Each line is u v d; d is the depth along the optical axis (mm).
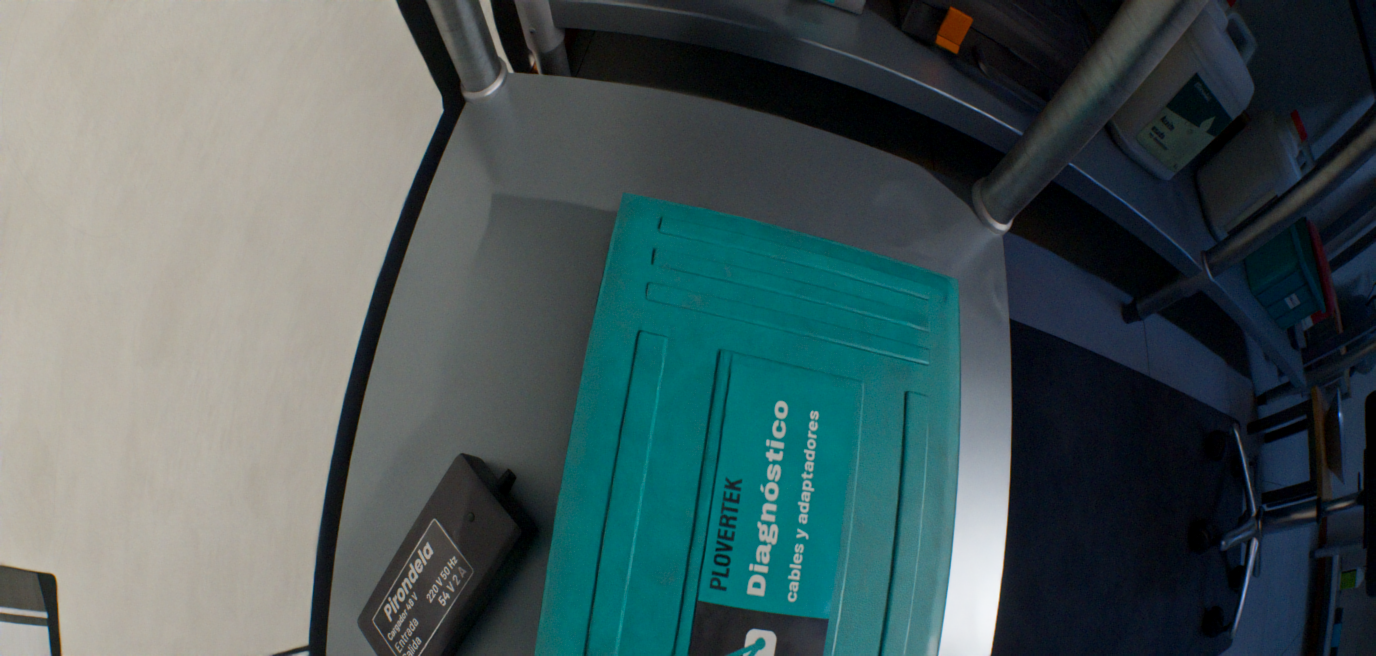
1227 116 225
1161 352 556
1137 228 386
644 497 198
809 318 222
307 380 260
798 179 339
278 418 229
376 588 216
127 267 91
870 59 382
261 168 185
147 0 63
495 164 336
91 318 68
